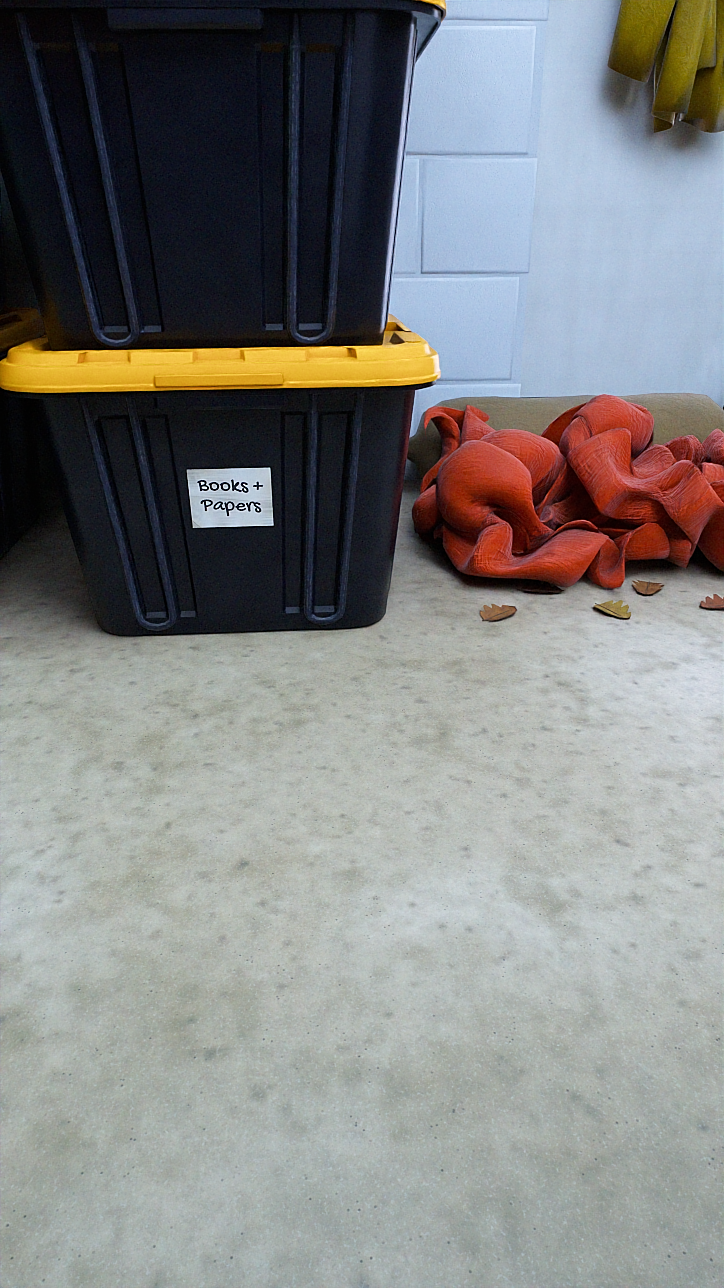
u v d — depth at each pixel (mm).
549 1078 541
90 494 1030
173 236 924
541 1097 529
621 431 1347
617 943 643
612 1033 571
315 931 657
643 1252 449
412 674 1037
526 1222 463
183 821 781
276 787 828
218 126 873
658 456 1410
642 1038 568
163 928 661
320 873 716
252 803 805
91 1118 519
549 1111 521
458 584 1301
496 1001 596
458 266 1667
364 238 937
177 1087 538
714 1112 520
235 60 845
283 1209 470
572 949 638
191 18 806
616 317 1732
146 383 940
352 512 1064
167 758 875
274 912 675
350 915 672
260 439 1009
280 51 849
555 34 1515
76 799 813
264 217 926
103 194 902
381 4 810
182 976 618
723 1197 474
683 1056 555
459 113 1554
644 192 1635
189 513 1052
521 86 1542
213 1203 473
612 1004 593
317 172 906
